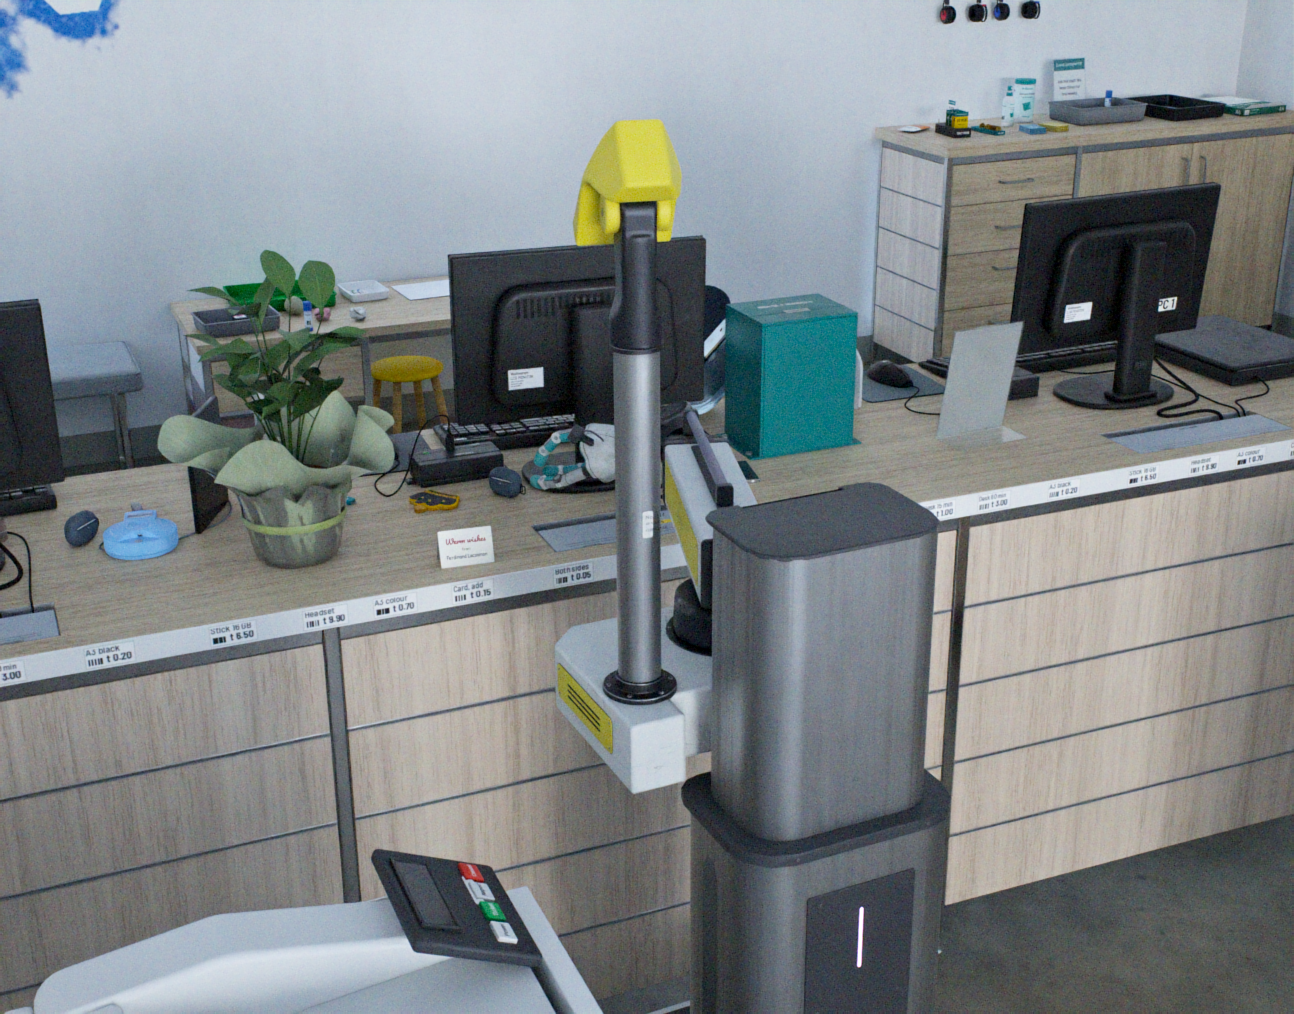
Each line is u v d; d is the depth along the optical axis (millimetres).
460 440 2987
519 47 5799
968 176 6059
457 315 2739
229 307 5347
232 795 2459
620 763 1949
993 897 3314
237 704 2413
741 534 1813
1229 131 6431
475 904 1458
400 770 2556
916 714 1902
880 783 1912
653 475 1869
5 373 2484
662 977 2903
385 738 2527
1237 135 6470
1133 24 6750
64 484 2860
